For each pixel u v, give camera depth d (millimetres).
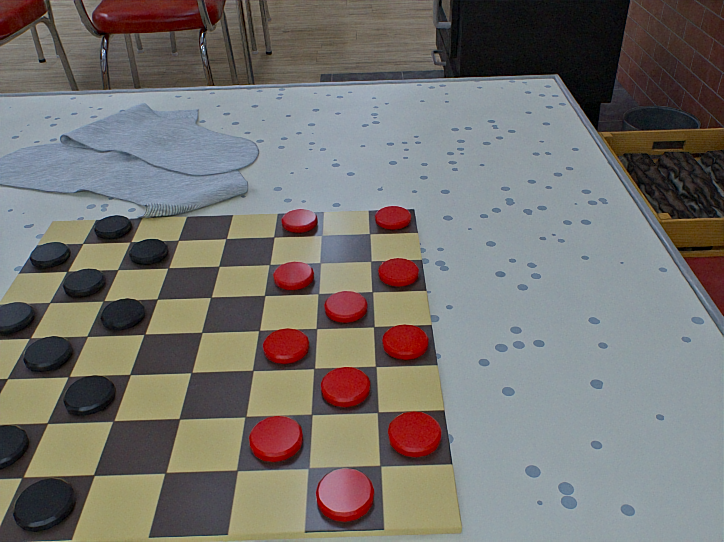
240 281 538
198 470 393
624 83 2796
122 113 788
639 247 571
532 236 588
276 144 747
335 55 3237
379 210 605
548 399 438
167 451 405
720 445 405
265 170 699
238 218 614
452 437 415
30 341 488
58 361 462
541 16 2035
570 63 2117
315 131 771
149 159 712
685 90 2275
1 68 3223
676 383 446
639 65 2640
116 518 369
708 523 364
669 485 383
